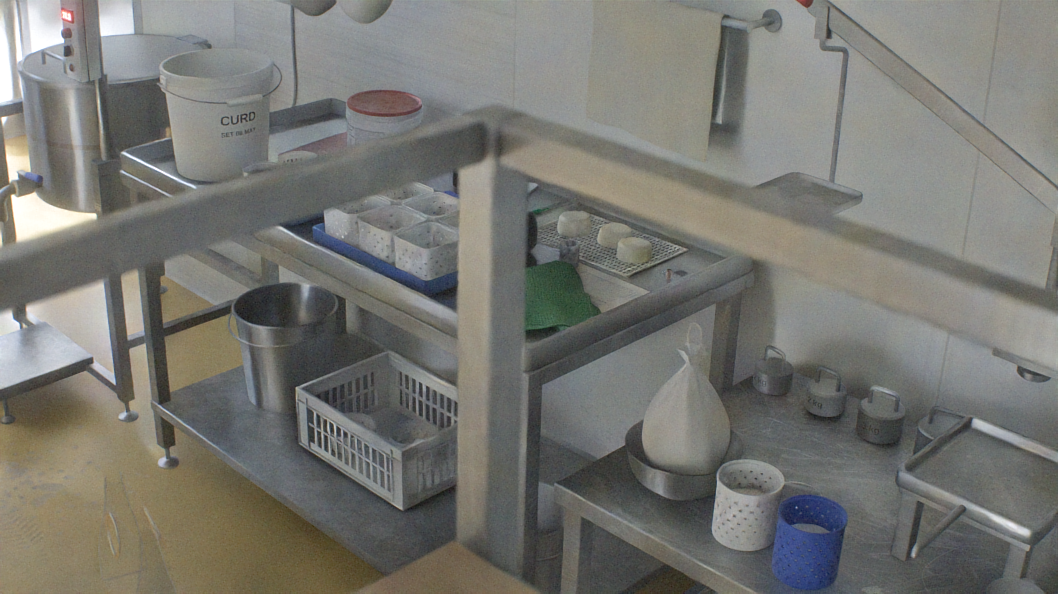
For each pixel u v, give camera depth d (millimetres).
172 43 3921
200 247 612
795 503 2133
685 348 2255
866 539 2212
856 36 2064
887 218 2545
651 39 2704
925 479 2067
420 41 3391
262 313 3578
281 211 640
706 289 2647
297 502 3095
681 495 2266
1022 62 2245
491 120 720
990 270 550
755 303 2847
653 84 2739
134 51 3814
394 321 2571
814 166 2635
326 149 3348
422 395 3571
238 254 4352
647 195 654
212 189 617
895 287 565
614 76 2805
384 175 680
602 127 3023
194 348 4216
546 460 3289
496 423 798
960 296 542
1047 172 2271
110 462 3591
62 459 3595
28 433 3712
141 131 3642
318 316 3588
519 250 762
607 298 2591
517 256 763
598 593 2809
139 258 590
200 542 3271
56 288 564
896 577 2114
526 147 706
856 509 2294
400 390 3593
